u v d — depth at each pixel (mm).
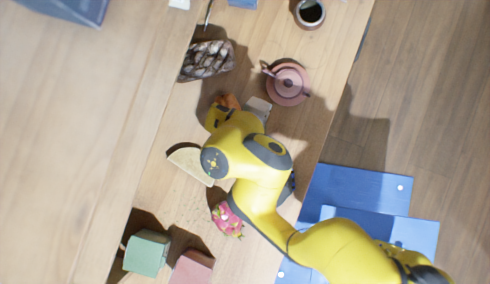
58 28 886
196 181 1664
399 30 2532
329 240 1089
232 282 1662
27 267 889
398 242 1759
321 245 1096
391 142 2536
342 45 1647
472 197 2524
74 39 885
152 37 881
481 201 2523
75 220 886
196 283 1524
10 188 890
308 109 1652
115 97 883
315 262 1112
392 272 1052
